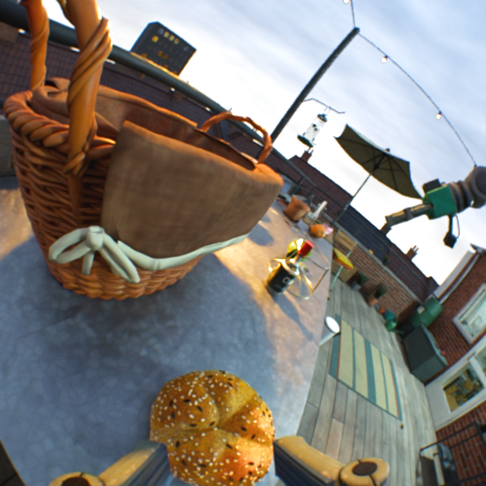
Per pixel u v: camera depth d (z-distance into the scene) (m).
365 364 1.760
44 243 0.091
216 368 0.163
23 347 0.059
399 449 0.809
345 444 0.814
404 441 0.903
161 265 0.109
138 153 0.059
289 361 0.219
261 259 0.403
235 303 0.255
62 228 0.078
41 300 0.096
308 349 0.256
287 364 0.213
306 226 0.980
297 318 0.306
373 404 1.269
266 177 0.138
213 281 0.266
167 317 0.178
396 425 1.087
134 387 0.105
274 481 0.082
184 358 0.153
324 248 0.829
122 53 0.242
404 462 0.667
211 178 0.086
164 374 0.130
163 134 0.259
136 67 0.304
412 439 0.934
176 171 0.073
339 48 0.829
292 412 0.157
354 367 1.625
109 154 0.057
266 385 0.174
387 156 2.683
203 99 0.555
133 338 0.138
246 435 0.086
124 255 0.080
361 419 1.067
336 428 0.928
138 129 0.058
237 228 0.148
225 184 0.095
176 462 0.056
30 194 0.061
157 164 0.066
